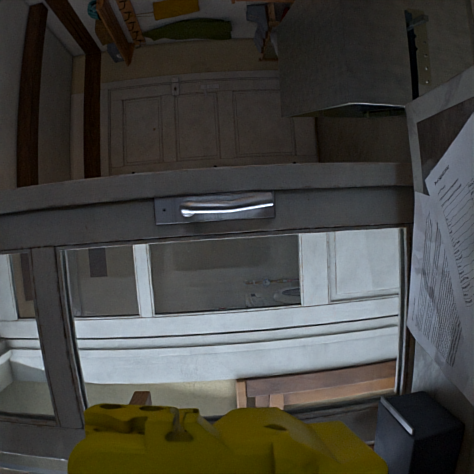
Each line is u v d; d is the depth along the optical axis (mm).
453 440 377
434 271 468
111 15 2686
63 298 595
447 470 381
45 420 615
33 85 2404
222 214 589
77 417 607
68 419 607
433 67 1166
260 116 3647
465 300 392
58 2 2410
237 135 3656
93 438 66
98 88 3543
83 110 3554
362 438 634
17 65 2316
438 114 417
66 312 598
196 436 65
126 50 3353
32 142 2460
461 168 385
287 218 599
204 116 3623
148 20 3013
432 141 444
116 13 2794
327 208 601
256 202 533
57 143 3230
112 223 587
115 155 3604
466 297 390
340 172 584
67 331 599
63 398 604
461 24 1115
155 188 573
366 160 2516
